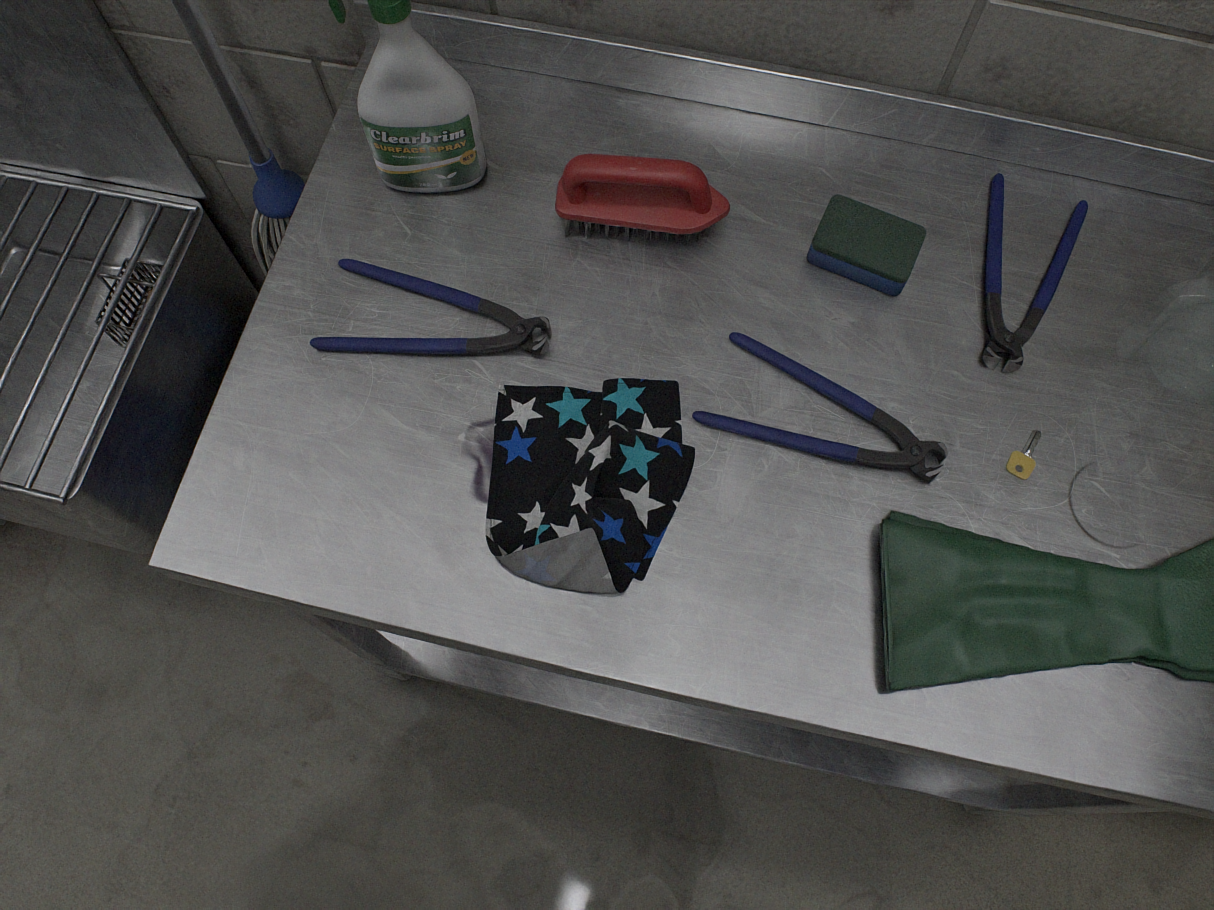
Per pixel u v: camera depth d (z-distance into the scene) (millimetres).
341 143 958
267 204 1214
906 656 746
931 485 823
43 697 1616
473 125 865
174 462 1452
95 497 1267
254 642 1652
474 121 863
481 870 1517
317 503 819
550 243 913
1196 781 732
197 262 1395
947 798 1368
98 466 1259
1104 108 872
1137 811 1060
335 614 793
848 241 876
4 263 1645
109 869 1515
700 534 808
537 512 813
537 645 774
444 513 815
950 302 889
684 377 861
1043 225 921
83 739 1590
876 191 935
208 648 1648
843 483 824
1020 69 856
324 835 1536
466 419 847
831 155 951
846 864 1518
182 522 813
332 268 904
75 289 1627
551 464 827
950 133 930
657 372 863
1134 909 1488
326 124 1178
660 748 1586
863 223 883
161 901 1498
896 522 788
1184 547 802
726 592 790
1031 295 892
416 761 1579
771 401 852
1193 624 756
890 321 882
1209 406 850
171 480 1454
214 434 842
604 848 1529
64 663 1637
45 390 1556
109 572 1697
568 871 1517
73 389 1267
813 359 867
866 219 885
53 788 1561
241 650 1646
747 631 778
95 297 1620
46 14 1070
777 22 874
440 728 1599
